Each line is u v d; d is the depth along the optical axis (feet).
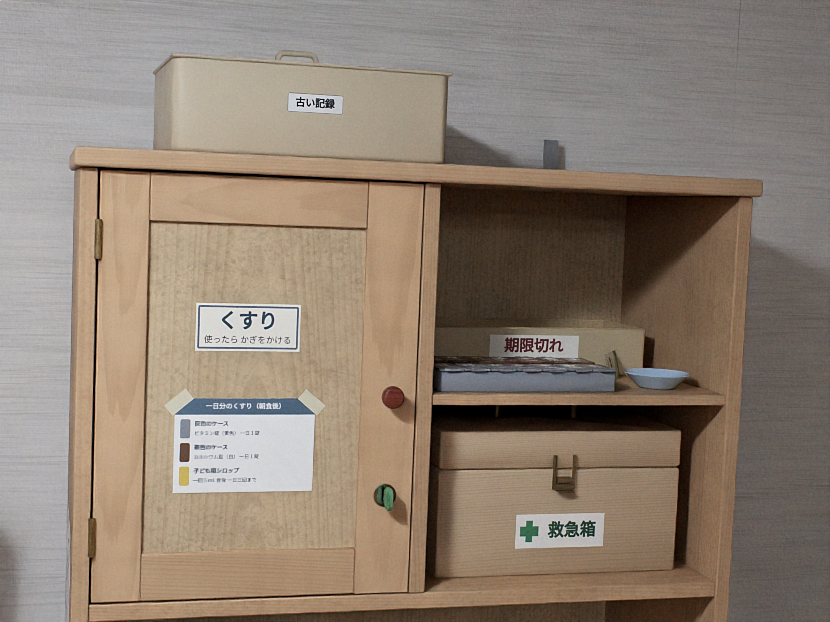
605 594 5.062
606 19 6.039
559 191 5.632
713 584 5.178
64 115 5.466
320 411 4.732
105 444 4.532
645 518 5.271
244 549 4.707
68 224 5.506
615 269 6.060
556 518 5.171
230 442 4.659
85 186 4.438
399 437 4.799
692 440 5.389
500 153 5.962
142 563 4.599
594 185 4.863
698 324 5.358
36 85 5.428
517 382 4.964
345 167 4.619
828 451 6.523
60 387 5.553
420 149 4.825
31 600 5.595
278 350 4.677
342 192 4.670
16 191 5.442
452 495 5.055
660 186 4.930
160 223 4.537
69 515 5.048
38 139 5.448
